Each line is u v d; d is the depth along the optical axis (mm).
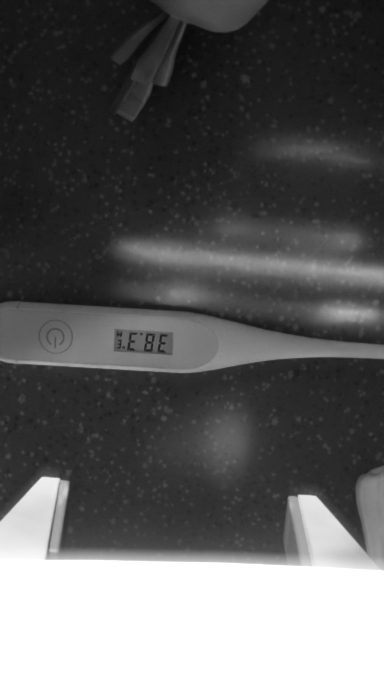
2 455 406
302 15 379
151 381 399
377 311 390
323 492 400
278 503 402
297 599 63
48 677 57
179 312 388
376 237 387
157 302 395
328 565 251
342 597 63
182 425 400
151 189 390
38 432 404
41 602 62
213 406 398
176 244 392
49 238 395
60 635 59
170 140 387
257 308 393
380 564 392
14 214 394
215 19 352
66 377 401
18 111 389
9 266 397
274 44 381
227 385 397
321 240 388
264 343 389
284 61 381
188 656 58
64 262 395
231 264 392
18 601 62
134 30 383
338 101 382
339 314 391
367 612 62
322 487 400
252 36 381
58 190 392
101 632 59
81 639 59
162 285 394
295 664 58
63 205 393
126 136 388
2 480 407
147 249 393
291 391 396
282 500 401
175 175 389
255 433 399
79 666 57
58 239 394
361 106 382
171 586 64
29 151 391
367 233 387
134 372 399
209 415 399
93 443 403
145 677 57
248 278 392
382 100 381
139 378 399
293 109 383
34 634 59
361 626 61
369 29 378
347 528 401
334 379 394
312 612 62
